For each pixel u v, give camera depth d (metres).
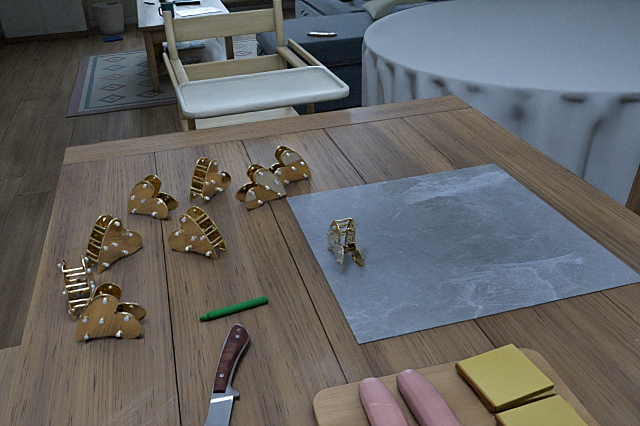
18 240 2.463
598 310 0.762
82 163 1.230
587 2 2.334
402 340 0.729
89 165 1.220
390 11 3.287
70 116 3.735
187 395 0.666
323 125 1.358
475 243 0.906
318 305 0.795
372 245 0.913
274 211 1.021
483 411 0.609
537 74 1.571
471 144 1.231
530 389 0.613
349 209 1.013
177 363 0.711
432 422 0.570
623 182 1.538
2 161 3.180
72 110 3.827
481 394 0.613
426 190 1.061
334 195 1.059
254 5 6.319
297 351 0.720
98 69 4.641
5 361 1.156
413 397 0.601
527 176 1.095
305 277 0.851
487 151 1.198
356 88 3.479
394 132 1.304
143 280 0.861
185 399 0.661
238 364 0.705
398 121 1.360
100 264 0.876
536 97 1.488
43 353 0.736
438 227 0.950
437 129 1.309
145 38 3.903
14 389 0.685
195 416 0.640
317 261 0.883
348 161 1.185
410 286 0.820
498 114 1.546
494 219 0.965
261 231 0.966
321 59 3.348
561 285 0.807
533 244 0.897
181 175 1.160
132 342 0.746
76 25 5.583
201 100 1.480
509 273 0.836
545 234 0.919
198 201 1.064
